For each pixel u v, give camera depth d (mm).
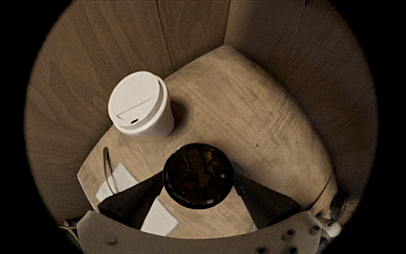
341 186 135
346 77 71
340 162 156
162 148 224
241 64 295
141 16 113
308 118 249
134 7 87
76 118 140
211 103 255
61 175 119
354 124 82
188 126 239
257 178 206
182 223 174
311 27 84
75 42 52
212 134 234
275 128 239
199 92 263
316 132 235
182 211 184
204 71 283
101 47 105
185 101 256
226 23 264
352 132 93
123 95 118
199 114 247
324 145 221
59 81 62
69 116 119
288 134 234
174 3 125
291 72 226
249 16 189
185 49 265
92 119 187
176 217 179
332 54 80
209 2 159
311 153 216
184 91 264
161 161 216
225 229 168
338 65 80
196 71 283
